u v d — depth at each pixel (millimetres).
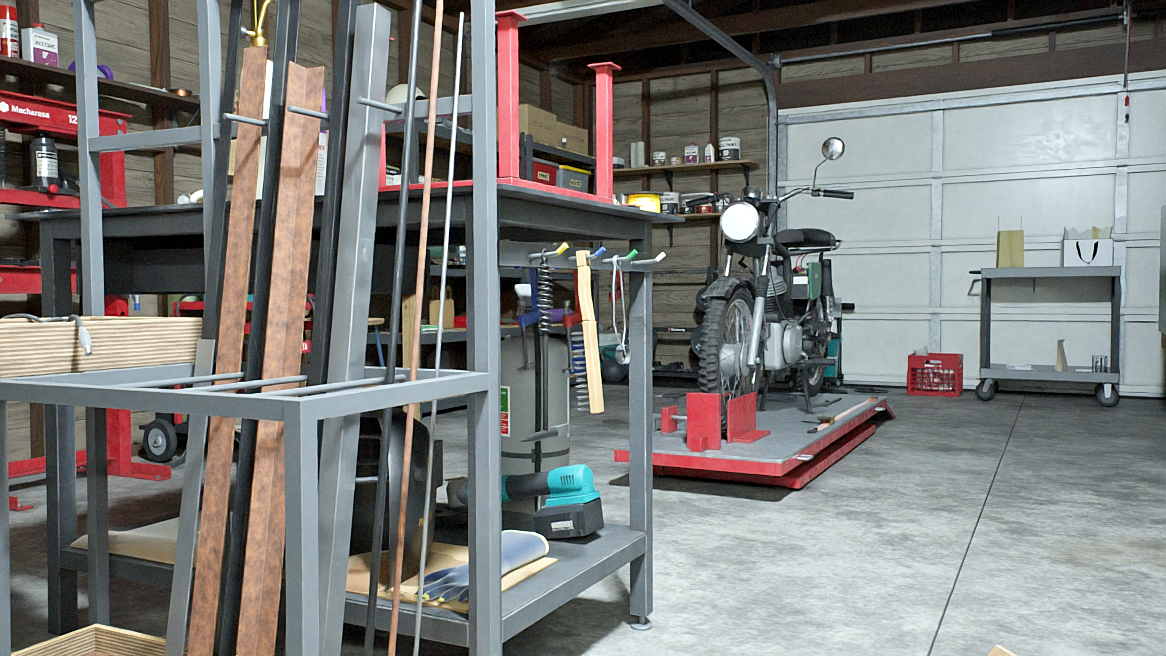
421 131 5324
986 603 2201
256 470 1414
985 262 6688
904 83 6917
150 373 1488
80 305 3860
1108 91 6245
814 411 4357
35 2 3827
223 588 1624
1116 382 5808
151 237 2120
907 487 3480
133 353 1493
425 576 1651
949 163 6775
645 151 7887
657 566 2488
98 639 1743
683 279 7863
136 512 3155
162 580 1801
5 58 3498
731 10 7593
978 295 6716
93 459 1758
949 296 6805
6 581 1297
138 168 4339
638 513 2015
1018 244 6147
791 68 7385
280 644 1961
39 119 3463
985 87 6670
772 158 7291
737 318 3907
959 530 2862
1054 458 4083
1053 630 2033
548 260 1599
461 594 1545
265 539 1432
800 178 7271
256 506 1415
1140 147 6242
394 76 5967
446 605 1538
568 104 8063
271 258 1490
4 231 3809
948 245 6798
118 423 3771
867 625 2054
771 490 3428
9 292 3329
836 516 3034
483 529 1361
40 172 3495
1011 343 6630
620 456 3383
